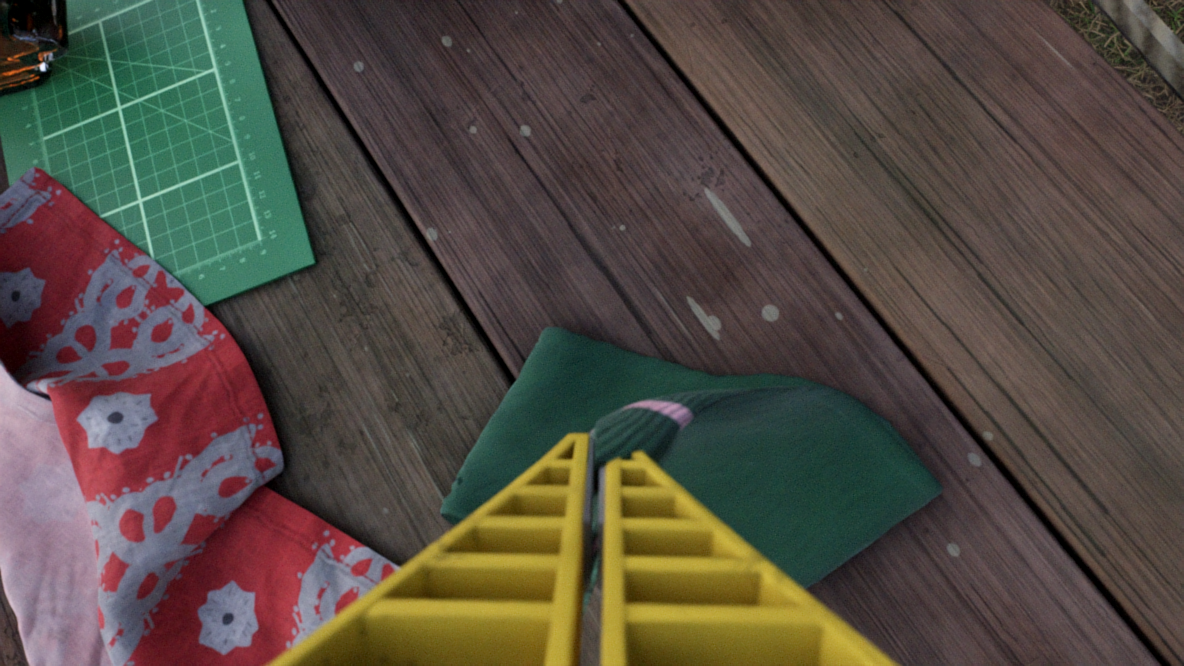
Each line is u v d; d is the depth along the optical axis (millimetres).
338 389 297
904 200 278
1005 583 248
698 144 295
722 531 98
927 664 246
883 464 250
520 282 295
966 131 279
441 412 288
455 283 300
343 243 309
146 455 274
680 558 92
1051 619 244
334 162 318
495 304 294
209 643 278
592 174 299
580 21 314
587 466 121
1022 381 259
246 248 313
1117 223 265
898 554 254
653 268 287
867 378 267
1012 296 265
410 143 315
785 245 281
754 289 280
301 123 324
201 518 271
